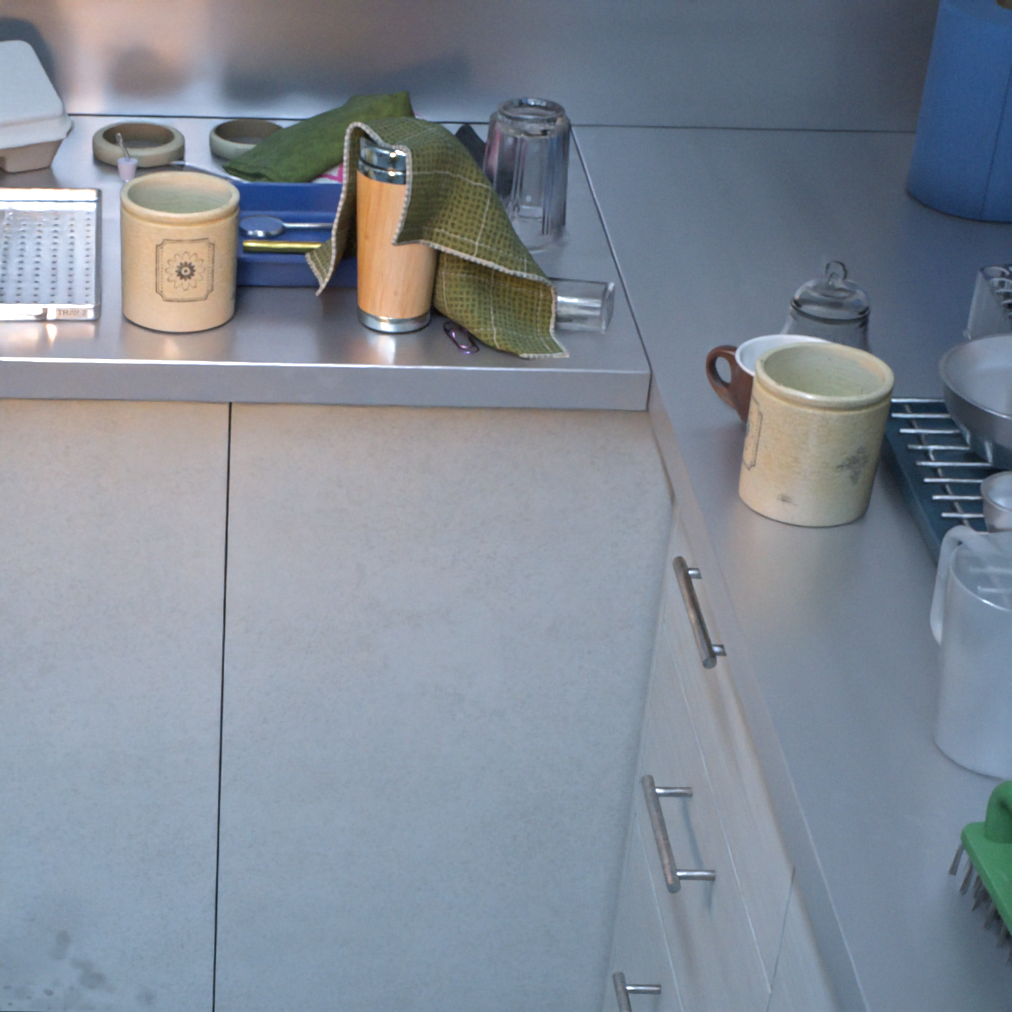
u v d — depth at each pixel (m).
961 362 2.104
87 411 2.333
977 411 2.009
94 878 2.643
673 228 2.542
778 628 1.885
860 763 1.735
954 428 2.165
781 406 1.975
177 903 2.662
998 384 2.125
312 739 2.542
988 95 2.504
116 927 2.680
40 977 2.720
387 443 2.351
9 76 2.609
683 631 2.325
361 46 2.738
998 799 1.580
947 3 2.522
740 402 2.122
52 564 2.426
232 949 2.697
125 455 2.359
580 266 2.456
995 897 1.556
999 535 1.916
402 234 2.219
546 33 2.729
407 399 2.276
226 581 2.444
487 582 2.436
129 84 2.763
